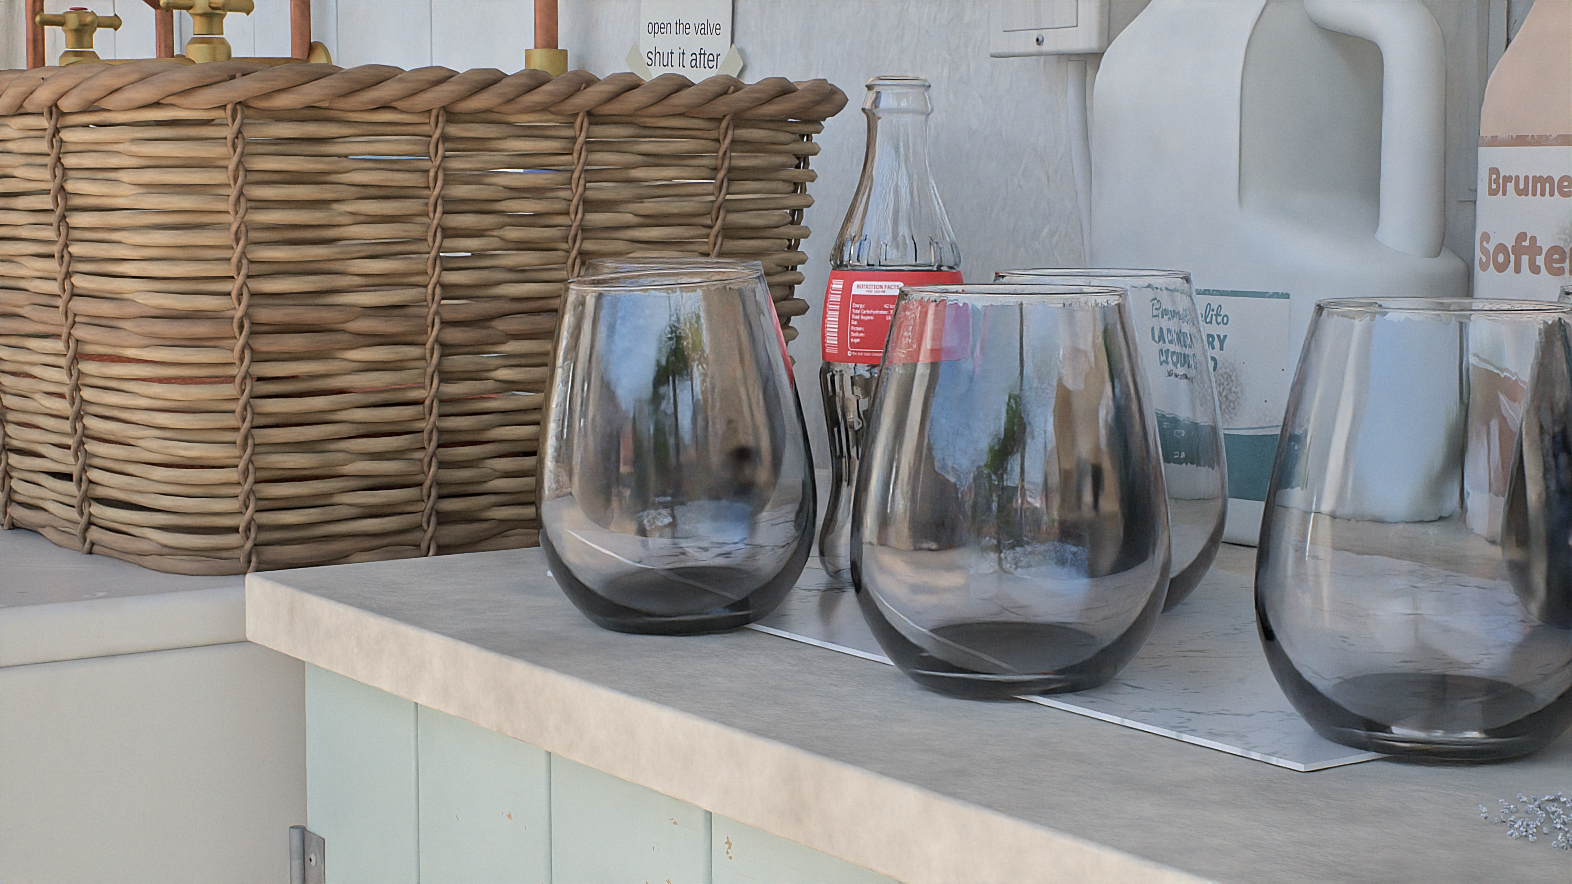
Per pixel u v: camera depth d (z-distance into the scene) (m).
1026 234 1.308
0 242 1.089
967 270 1.349
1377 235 0.994
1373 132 1.045
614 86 1.046
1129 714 0.689
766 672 0.757
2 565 1.023
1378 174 1.050
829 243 1.448
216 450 0.990
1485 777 0.629
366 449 1.020
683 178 1.085
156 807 0.957
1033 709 0.706
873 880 0.659
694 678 0.748
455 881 0.850
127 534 1.060
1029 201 1.305
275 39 2.017
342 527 1.024
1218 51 1.007
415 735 0.870
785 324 1.168
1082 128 1.244
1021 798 0.606
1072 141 1.246
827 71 1.440
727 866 0.715
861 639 0.798
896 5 1.386
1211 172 1.011
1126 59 1.051
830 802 0.646
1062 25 1.214
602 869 0.771
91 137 0.996
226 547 1.000
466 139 1.029
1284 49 1.008
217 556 1.003
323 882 0.933
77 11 2.111
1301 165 1.018
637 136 1.071
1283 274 0.989
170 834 0.961
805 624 0.824
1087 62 1.264
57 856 0.937
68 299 1.033
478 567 0.956
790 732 0.676
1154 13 1.050
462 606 0.870
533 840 0.805
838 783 0.643
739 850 0.709
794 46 1.465
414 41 1.825
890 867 0.627
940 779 0.625
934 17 1.360
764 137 1.105
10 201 1.086
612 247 1.068
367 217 1.006
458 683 0.807
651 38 1.581
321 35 1.949
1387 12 0.983
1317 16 1.012
